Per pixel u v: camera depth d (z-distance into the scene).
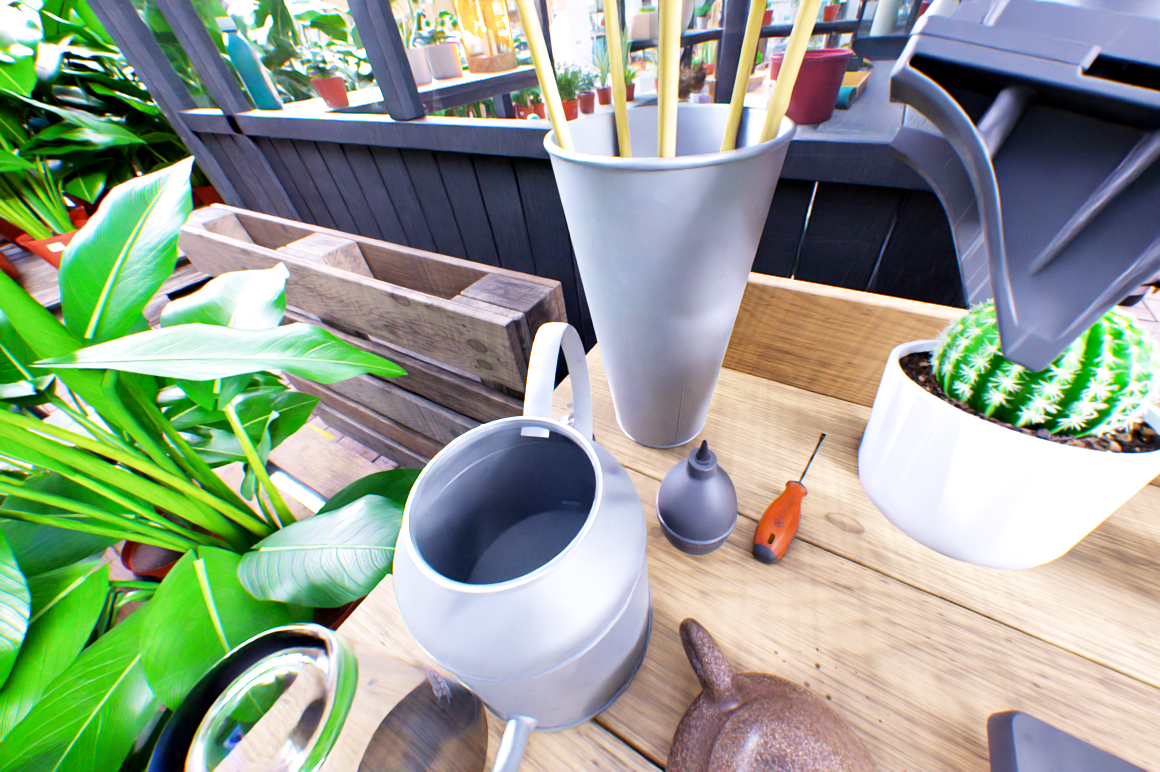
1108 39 0.126
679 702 0.254
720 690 0.207
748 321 0.429
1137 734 0.230
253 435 0.909
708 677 0.211
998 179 0.143
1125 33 0.124
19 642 0.395
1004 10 0.137
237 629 0.480
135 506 0.547
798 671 0.262
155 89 1.117
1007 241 0.146
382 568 0.466
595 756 0.238
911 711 0.244
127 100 1.945
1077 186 0.133
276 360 0.485
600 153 0.313
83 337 0.524
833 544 0.321
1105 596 0.282
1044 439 0.160
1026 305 0.147
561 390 0.475
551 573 0.164
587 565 0.177
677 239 0.231
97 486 0.516
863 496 0.350
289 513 0.704
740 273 0.271
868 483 0.216
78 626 0.476
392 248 0.825
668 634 0.282
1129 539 0.309
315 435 1.351
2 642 0.389
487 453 0.264
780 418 0.421
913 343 0.220
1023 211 0.142
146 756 0.516
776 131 0.226
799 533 0.329
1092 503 0.153
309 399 0.995
